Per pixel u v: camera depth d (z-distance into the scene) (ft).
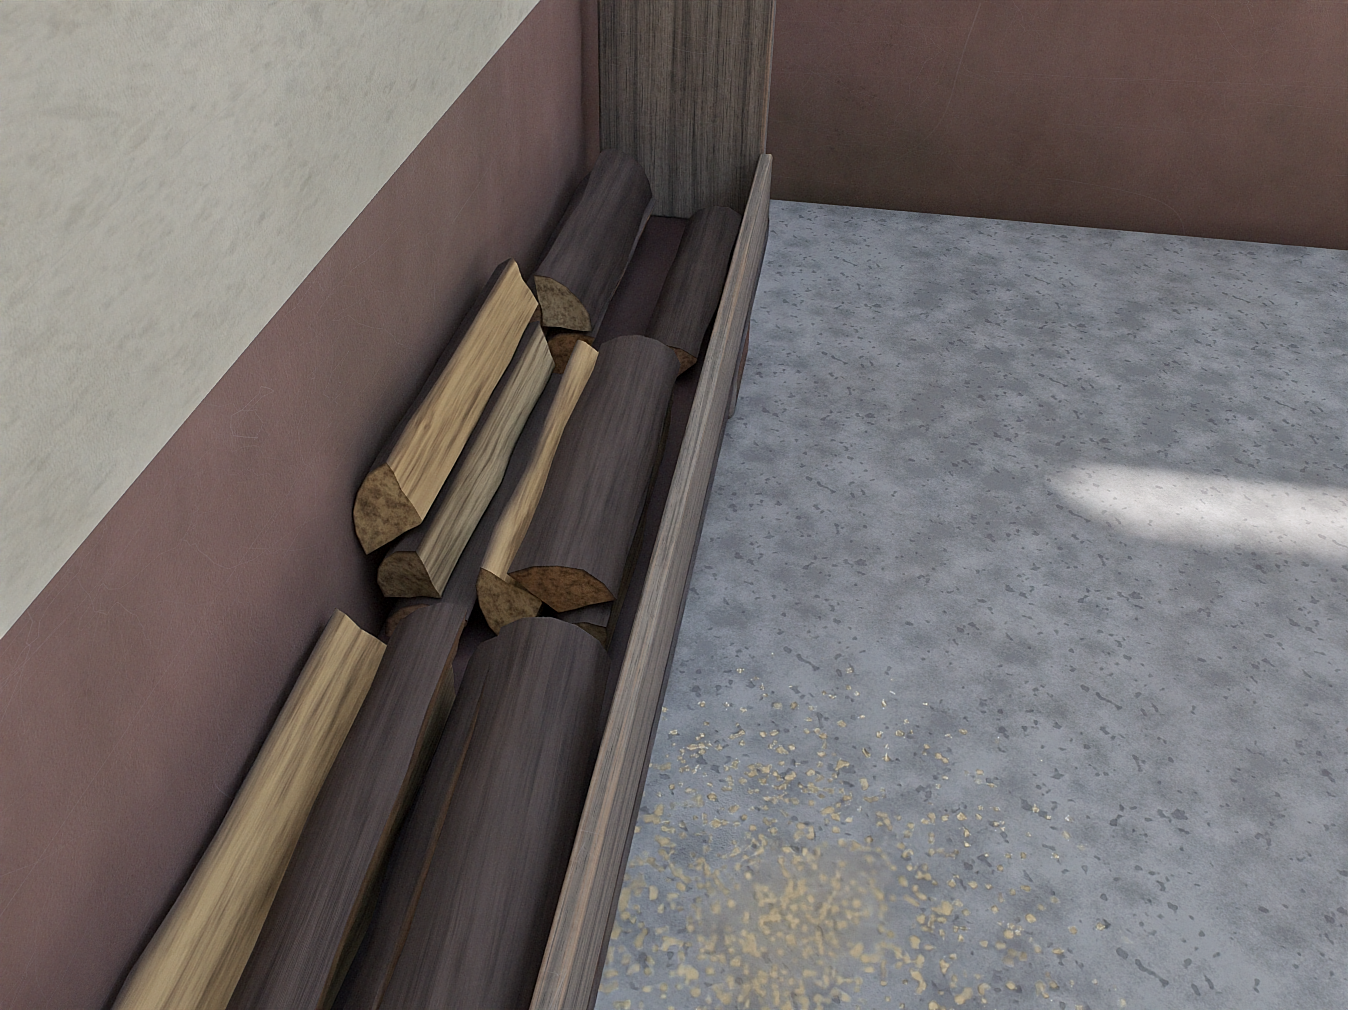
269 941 1.893
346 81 2.349
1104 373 4.695
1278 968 2.737
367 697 2.300
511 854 2.026
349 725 2.378
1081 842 2.992
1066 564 3.808
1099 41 5.202
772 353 4.754
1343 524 3.997
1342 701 3.380
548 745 2.219
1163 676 3.439
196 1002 1.910
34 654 1.593
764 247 4.465
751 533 3.892
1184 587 3.736
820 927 2.792
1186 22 5.104
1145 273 5.352
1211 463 4.248
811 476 4.136
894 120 5.540
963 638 3.540
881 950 2.750
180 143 1.796
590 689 2.385
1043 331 4.936
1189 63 5.197
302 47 2.149
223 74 1.894
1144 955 2.755
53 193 1.523
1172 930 2.807
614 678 2.709
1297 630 3.598
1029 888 2.886
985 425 4.399
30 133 1.467
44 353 1.542
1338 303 5.177
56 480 1.596
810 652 3.481
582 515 2.729
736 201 4.461
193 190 1.847
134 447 1.769
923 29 5.283
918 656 3.479
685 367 3.618
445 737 2.323
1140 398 4.563
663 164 4.419
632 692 2.299
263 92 2.028
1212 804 3.092
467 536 2.830
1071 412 4.478
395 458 2.601
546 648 2.388
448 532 2.746
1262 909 2.856
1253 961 2.750
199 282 1.895
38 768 1.630
